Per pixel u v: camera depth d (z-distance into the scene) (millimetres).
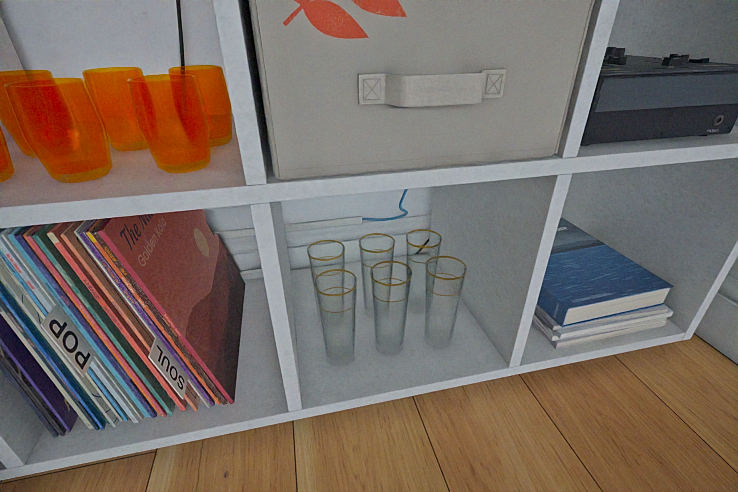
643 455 544
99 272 430
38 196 358
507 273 594
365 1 323
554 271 712
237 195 379
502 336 633
